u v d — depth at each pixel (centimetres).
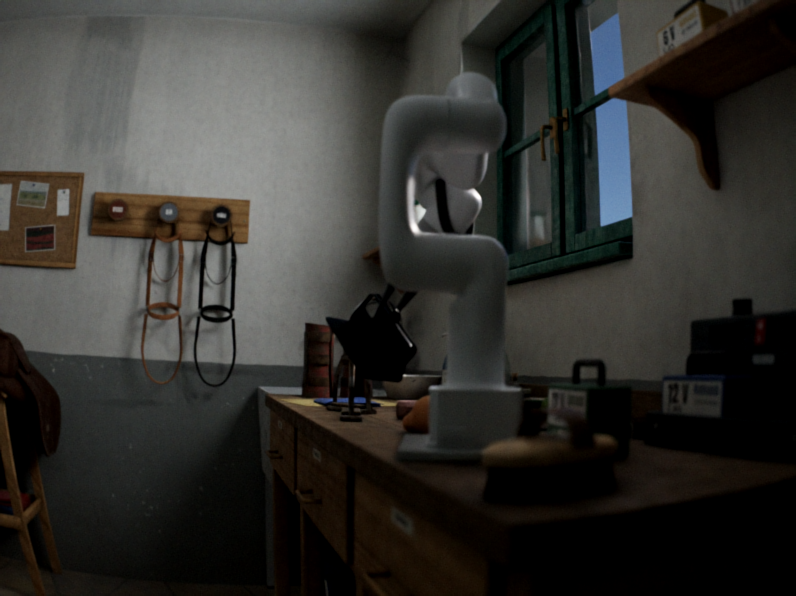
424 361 268.4
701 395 92.9
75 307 268.2
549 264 170.8
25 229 262.0
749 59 95.7
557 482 63.4
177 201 283.1
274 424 213.8
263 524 283.4
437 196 121.7
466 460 86.8
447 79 258.5
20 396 216.2
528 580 54.1
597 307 154.4
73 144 272.7
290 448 178.0
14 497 206.4
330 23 305.9
